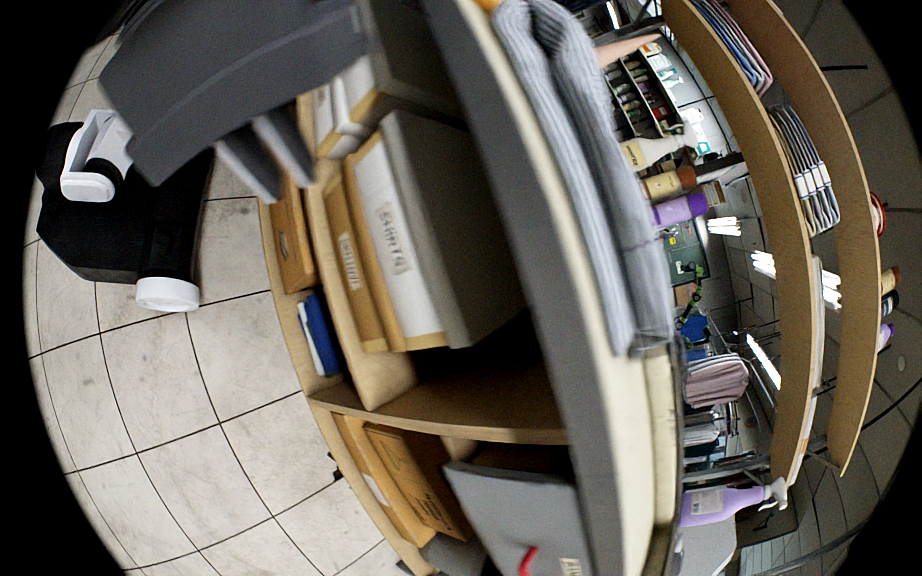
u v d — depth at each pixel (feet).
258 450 1.825
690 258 18.676
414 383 1.642
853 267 0.938
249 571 1.025
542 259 0.589
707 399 7.521
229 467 1.509
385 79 1.020
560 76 0.597
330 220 1.401
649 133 8.628
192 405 1.441
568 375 0.598
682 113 7.255
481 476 0.847
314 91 1.392
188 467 1.156
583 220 0.594
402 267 1.128
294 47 0.178
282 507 1.741
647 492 0.876
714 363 7.395
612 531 0.578
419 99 1.240
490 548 0.936
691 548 1.573
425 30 1.367
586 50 0.561
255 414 1.941
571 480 0.682
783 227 1.397
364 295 1.314
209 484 1.256
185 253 1.339
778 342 8.481
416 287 1.108
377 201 1.139
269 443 1.945
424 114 1.418
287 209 1.808
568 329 0.582
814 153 0.875
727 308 17.121
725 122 8.472
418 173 1.004
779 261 1.617
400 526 2.033
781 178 1.196
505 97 0.559
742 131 1.552
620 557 0.567
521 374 1.331
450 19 0.582
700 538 1.631
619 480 0.565
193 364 1.571
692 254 18.529
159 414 1.113
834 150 0.828
